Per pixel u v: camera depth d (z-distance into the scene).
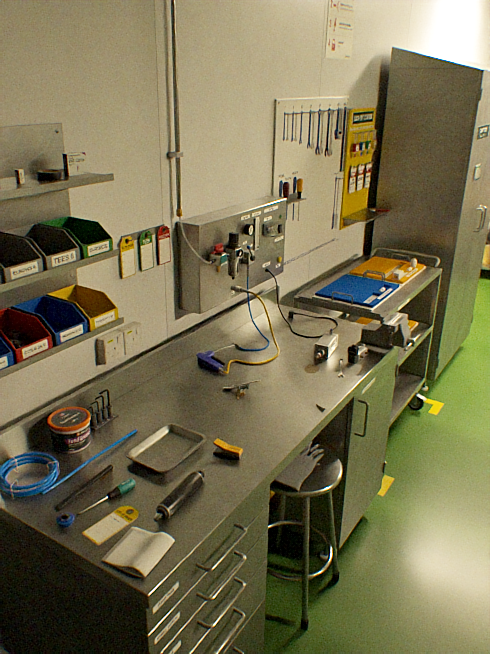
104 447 1.635
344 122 3.006
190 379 2.011
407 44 3.537
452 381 3.892
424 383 3.766
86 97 1.610
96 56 1.607
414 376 3.520
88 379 1.863
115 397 1.873
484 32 4.968
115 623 1.297
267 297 2.587
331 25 2.683
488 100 3.217
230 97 2.162
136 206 1.872
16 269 1.330
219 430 1.723
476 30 4.746
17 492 1.428
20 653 1.643
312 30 2.554
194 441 1.664
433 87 3.138
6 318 1.531
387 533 2.576
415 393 3.464
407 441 3.236
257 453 1.620
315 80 2.676
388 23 3.228
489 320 4.901
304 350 2.240
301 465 2.028
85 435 1.612
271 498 2.447
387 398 2.444
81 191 1.668
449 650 2.050
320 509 2.318
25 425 1.585
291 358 2.174
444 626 2.140
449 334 3.750
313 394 1.928
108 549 1.283
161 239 1.993
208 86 2.041
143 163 1.855
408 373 3.555
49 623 1.480
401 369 3.776
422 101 3.191
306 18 2.490
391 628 2.129
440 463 3.054
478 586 2.312
